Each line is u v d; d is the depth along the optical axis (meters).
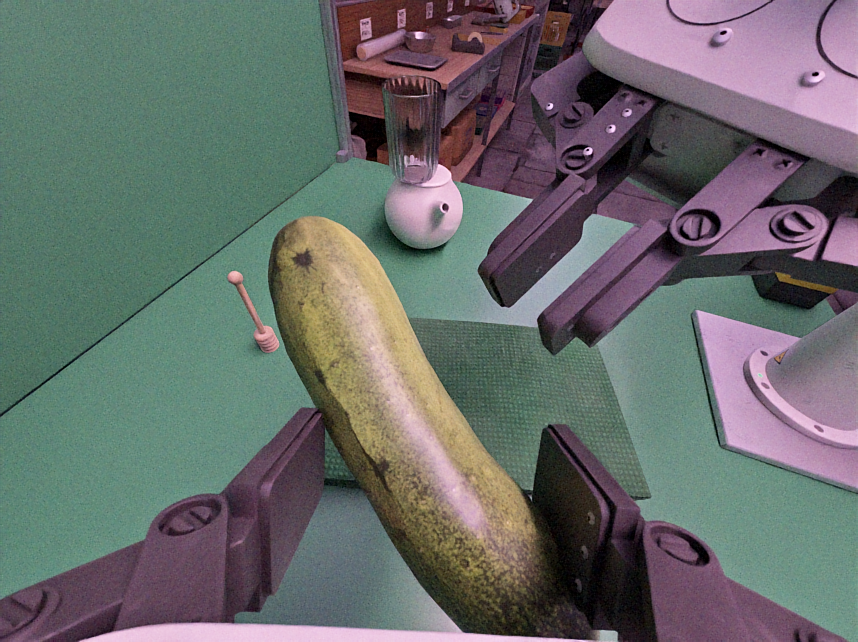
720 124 0.091
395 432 0.091
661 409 0.359
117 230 0.352
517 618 0.077
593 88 0.119
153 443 0.301
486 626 0.079
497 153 2.742
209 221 0.451
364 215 0.563
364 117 2.061
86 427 0.306
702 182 0.113
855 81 0.072
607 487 0.074
